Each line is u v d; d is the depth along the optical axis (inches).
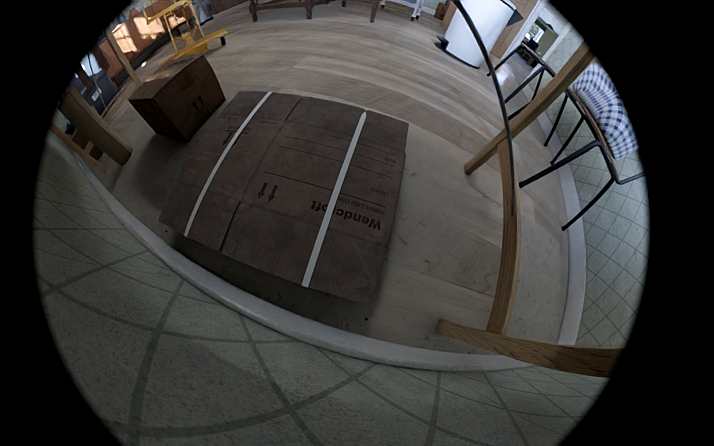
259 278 15.27
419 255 16.85
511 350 6.35
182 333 4.86
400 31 32.96
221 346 5.72
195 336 5.26
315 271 13.23
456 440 2.61
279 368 6.18
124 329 2.57
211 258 15.24
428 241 17.23
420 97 22.93
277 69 22.72
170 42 35.05
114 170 16.41
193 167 14.50
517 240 9.51
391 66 25.00
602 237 10.39
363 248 13.88
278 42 26.09
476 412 4.20
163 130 16.36
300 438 2.67
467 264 17.00
